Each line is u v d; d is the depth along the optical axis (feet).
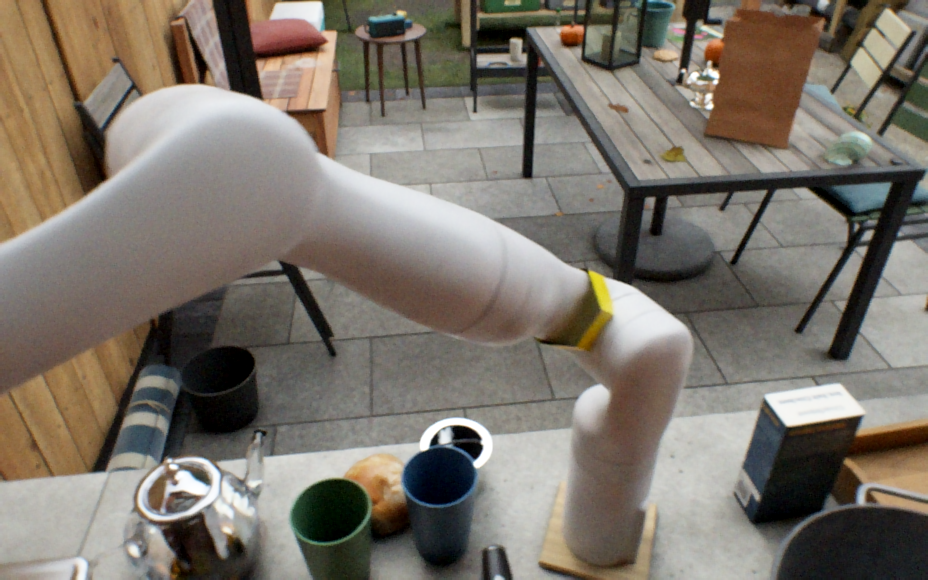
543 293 1.710
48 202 6.144
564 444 3.123
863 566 2.258
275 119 1.135
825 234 10.423
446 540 2.517
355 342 8.385
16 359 1.019
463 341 8.401
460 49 17.580
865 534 2.199
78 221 1.011
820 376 7.922
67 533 2.748
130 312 1.085
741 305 8.991
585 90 8.461
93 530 2.759
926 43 14.887
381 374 7.927
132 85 7.486
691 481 2.957
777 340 8.422
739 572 2.613
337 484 2.490
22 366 1.033
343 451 3.089
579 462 2.381
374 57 17.229
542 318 1.764
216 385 7.522
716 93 7.100
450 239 1.544
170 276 1.093
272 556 2.666
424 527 2.480
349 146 12.969
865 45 10.438
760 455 2.659
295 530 2.303
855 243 7.882
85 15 7.178
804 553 2.169
